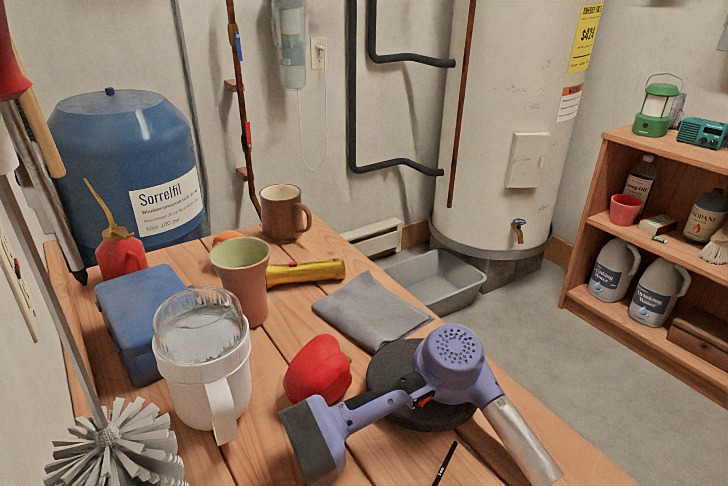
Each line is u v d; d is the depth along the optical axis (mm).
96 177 1282
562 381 1824
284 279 831
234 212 1982
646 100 1731
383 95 2131
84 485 187
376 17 1906
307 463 489
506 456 571
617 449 1582
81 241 1419
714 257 1674
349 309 782
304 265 842
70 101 1344
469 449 578
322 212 2226
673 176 1905
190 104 1709
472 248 2162
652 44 1872
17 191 715
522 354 1941
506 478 548
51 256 797
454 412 593
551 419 617
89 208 1332
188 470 552
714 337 1755
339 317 759
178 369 522
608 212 1995
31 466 286
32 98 468
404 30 2048
